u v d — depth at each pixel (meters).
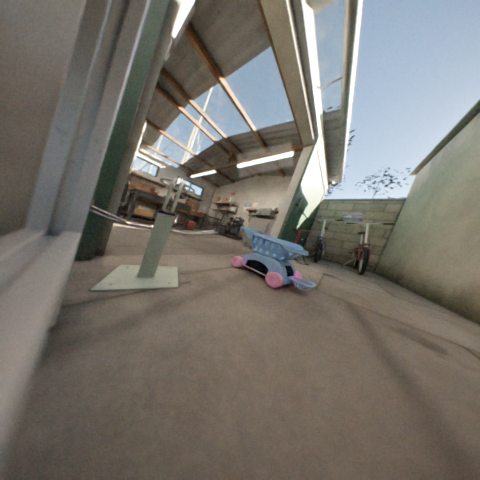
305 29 0.935
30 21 0.311
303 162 1.929
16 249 0.097
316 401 0.183
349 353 0.286
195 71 1.863
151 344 0.213
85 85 0.152
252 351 0.240
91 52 0.148
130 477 0.104
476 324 0.676
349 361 0.264
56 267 0.083
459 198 1.174
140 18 0.166
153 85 0.496
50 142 0.147
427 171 2.050
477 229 0.899
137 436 0.123
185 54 1.695
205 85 2.011
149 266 0.420
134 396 0.150
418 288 1.215
